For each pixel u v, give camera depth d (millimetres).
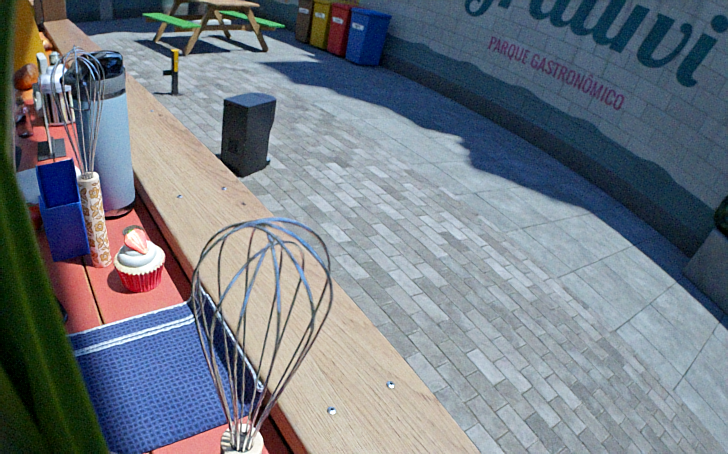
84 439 128
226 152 2731
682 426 1673
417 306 2057
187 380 461
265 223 159
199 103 3807
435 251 2409
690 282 2748
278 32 7432
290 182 2800
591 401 1742
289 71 5024
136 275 531
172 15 5778
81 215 557
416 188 2960
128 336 499
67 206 538
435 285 2191
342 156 3191
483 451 1531
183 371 469
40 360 103
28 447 105
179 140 788
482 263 2391
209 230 582
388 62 5880
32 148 854
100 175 605
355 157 3211
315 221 2489
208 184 671
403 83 5378
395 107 4397
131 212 690
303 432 385
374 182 2937
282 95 4201
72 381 102
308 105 4036
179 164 714
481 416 1642
